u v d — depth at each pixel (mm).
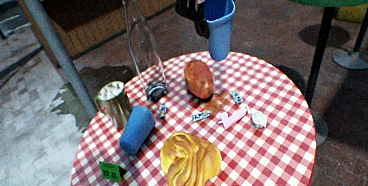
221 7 394
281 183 389
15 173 2167
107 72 3388
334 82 2220
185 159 416
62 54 1258
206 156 407
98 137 577
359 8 2880
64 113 2784
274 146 449
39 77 3754
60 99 3061
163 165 444
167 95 654
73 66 1333
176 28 4166
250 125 503
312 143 436
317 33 2995
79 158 534
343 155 1625
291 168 406
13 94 3472
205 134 510
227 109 558
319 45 1406
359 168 1532
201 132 517
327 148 1692
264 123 470
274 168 413
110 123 610
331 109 1968
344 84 2166
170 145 433
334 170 1557
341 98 2041
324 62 2492
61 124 2618
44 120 2755
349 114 1889
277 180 395
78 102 2913
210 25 351
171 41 3766
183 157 415
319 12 3456
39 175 2086
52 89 3332
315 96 2126
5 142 2578
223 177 420
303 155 421
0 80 4004
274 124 491
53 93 3233
